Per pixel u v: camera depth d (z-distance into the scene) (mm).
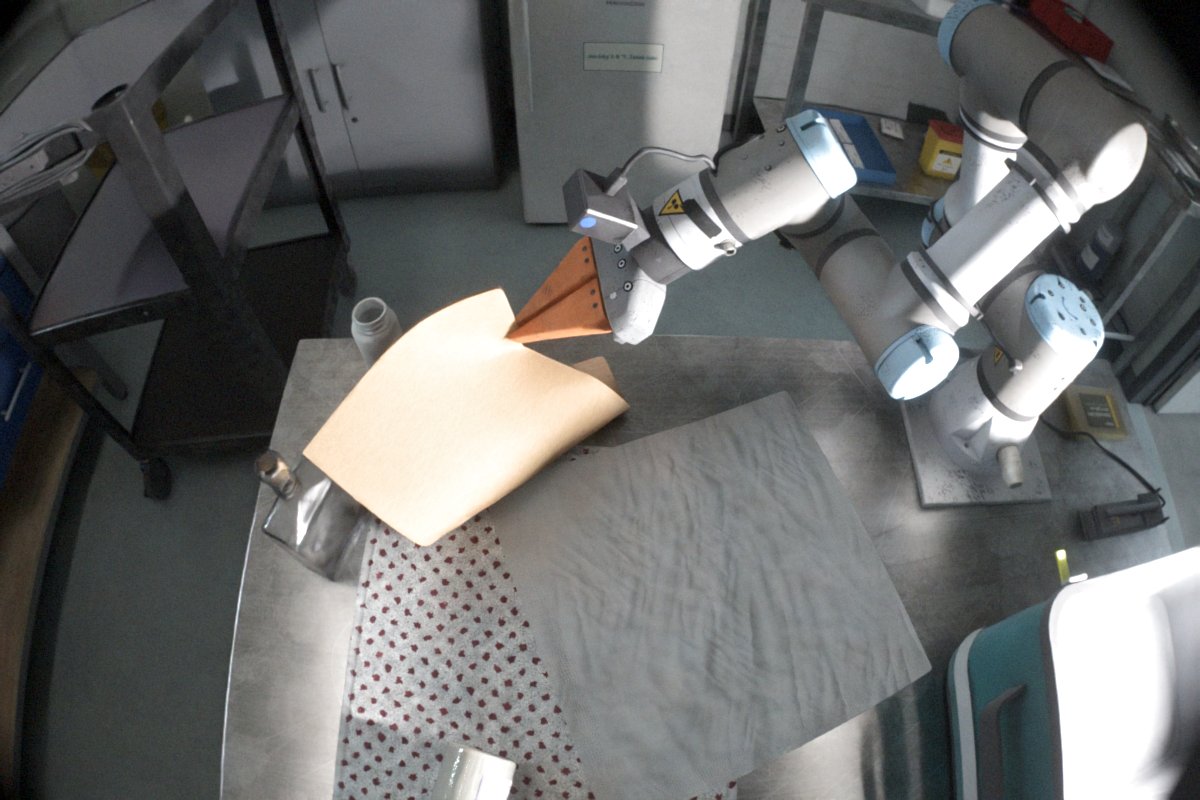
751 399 622
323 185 1483
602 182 406
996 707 333
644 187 1717
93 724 1063
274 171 1103
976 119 359
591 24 1266
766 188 378
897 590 516
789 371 641
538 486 568
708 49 1314
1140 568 335
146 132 620
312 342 661
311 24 1368
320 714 458
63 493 1258
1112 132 234
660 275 448
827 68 1910
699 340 660
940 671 472
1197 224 1130
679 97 1446
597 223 396
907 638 490
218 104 1547
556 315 503
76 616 1209
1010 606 499
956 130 1671
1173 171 931
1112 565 510
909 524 550
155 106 1696
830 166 355
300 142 1350
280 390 1144
